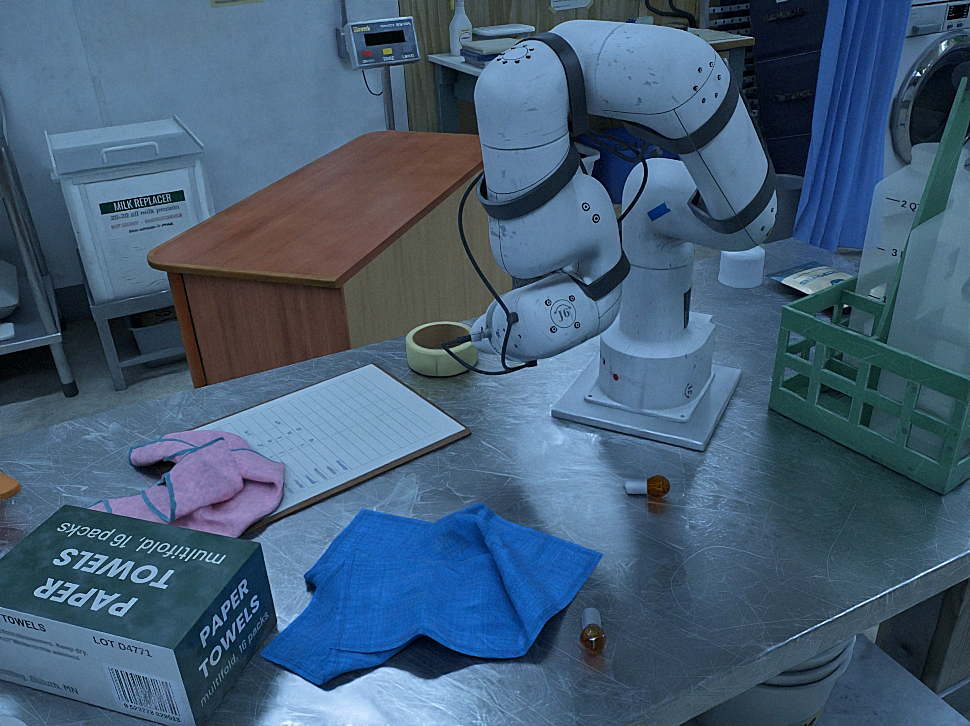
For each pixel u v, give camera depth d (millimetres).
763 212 830
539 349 836
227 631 675
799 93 4068
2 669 697
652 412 998
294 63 3466
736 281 1335
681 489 895
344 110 3639
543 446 975
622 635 723
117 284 2829
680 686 675
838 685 1450
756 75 4219
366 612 744
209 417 1059
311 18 3424
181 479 852
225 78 3371
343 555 798
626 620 738
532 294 830
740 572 784
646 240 930
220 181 3527
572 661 701
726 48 3723
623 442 976
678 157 4000
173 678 626
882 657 1499
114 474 959
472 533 803
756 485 897
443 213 2252
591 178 813
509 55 724
